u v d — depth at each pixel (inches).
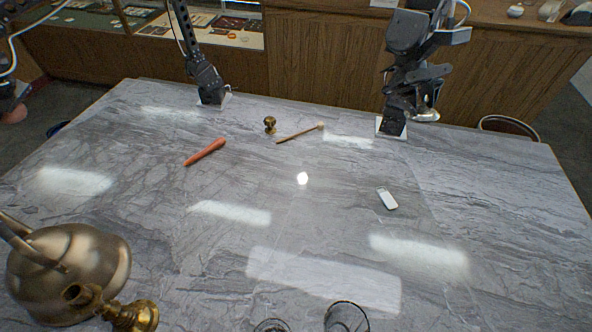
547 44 57.65
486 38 59.33
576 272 26.69
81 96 96.99
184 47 77.87
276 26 67.81
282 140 38.01
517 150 38.17
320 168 35.18
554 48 58.13
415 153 37.37
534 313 24.14
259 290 24.98
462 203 31.93
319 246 27.98
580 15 53.83
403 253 27.65
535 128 89.93
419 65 20.94
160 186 32.73
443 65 20.70
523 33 57.13
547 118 93.70
